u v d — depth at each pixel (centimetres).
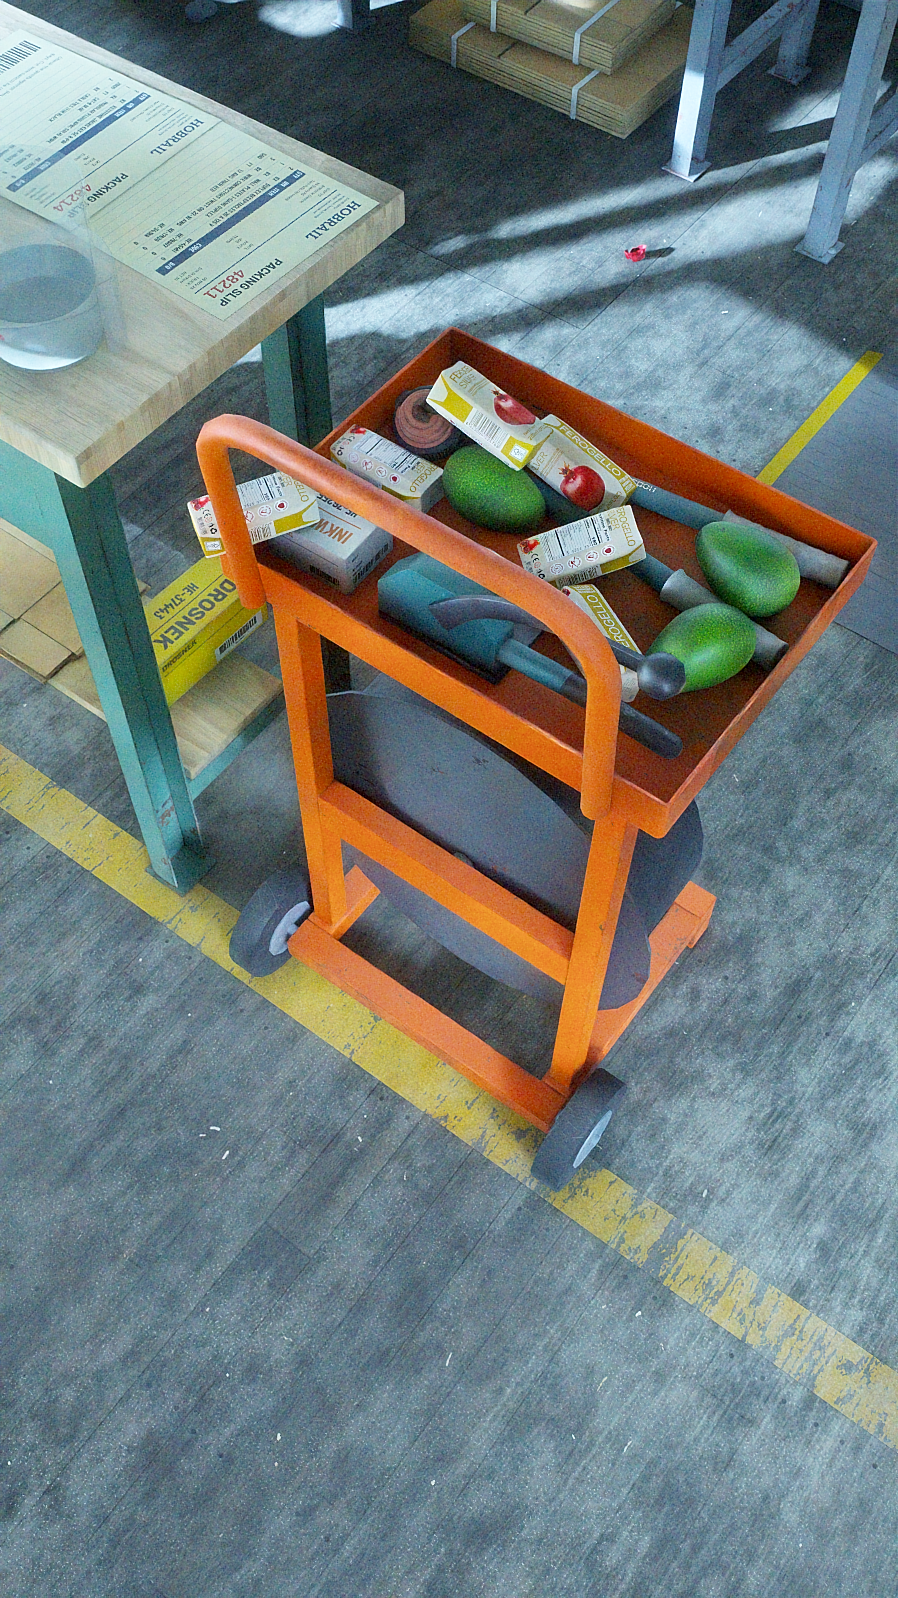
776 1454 161.1
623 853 129.1
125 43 305.7
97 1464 160.1
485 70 298.0
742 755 210.7
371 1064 185.0
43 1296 169.6
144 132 145.7
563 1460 160.6
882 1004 190.0
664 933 185.7
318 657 142.7
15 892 197.9
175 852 200.6
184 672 188.2
